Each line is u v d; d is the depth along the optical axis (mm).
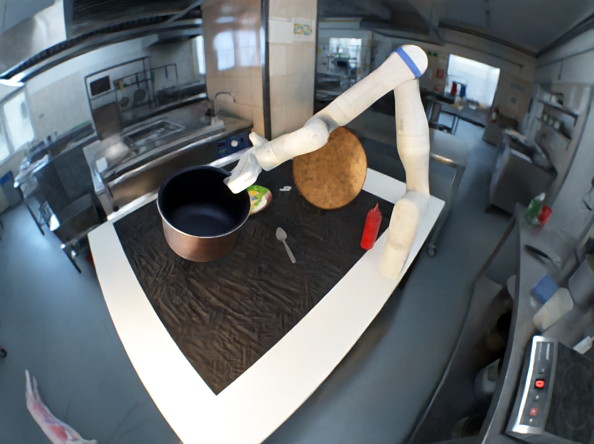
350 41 9667
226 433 435
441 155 1573
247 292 786
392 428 983
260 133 2075
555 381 319
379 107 4632
